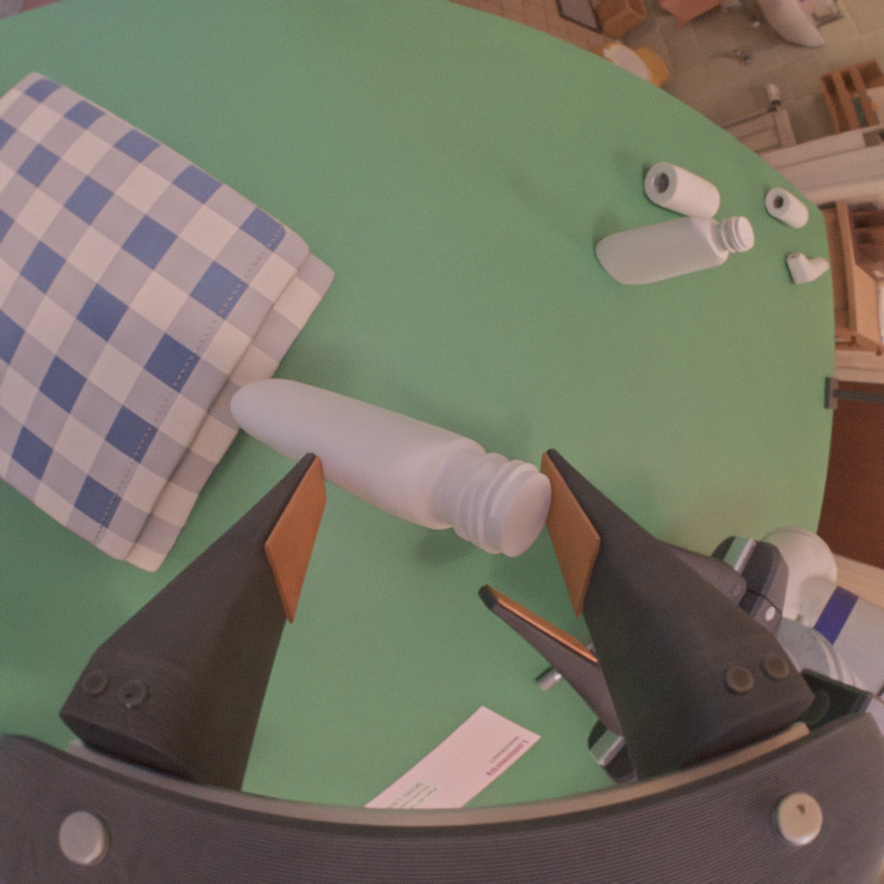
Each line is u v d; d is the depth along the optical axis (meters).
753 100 0.844
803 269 0.449
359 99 0.235
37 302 0.144
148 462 0.182
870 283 0.651
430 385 0.288
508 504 0.092
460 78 0.259
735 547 0.151
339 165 0.241
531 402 0.321
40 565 0.196
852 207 0.577
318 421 0.125
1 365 0.140
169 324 0.178
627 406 0.362
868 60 0.406
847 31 0.435
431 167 0.264
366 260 0.259
